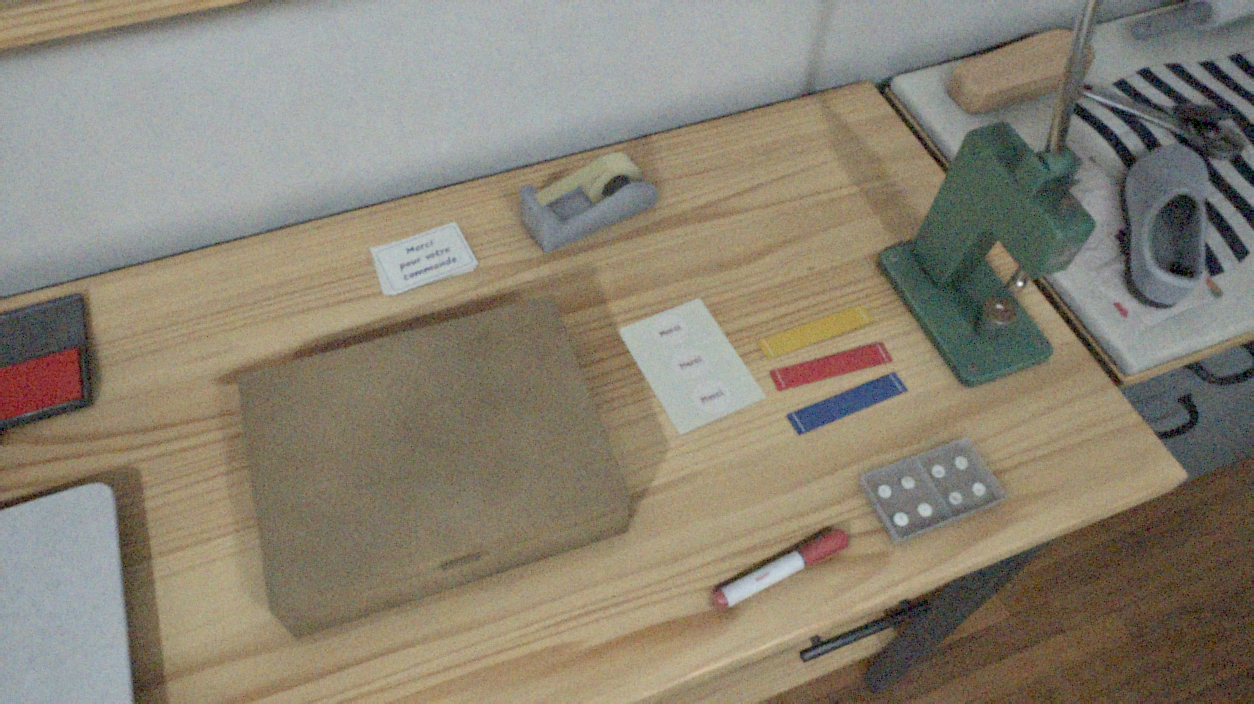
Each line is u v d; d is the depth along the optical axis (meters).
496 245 1.012
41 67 0.796
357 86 0.931
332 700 0.738
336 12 0.858
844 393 0.914
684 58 1.068
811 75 1.173
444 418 0.801
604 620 0.781
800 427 0.891
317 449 0.781
